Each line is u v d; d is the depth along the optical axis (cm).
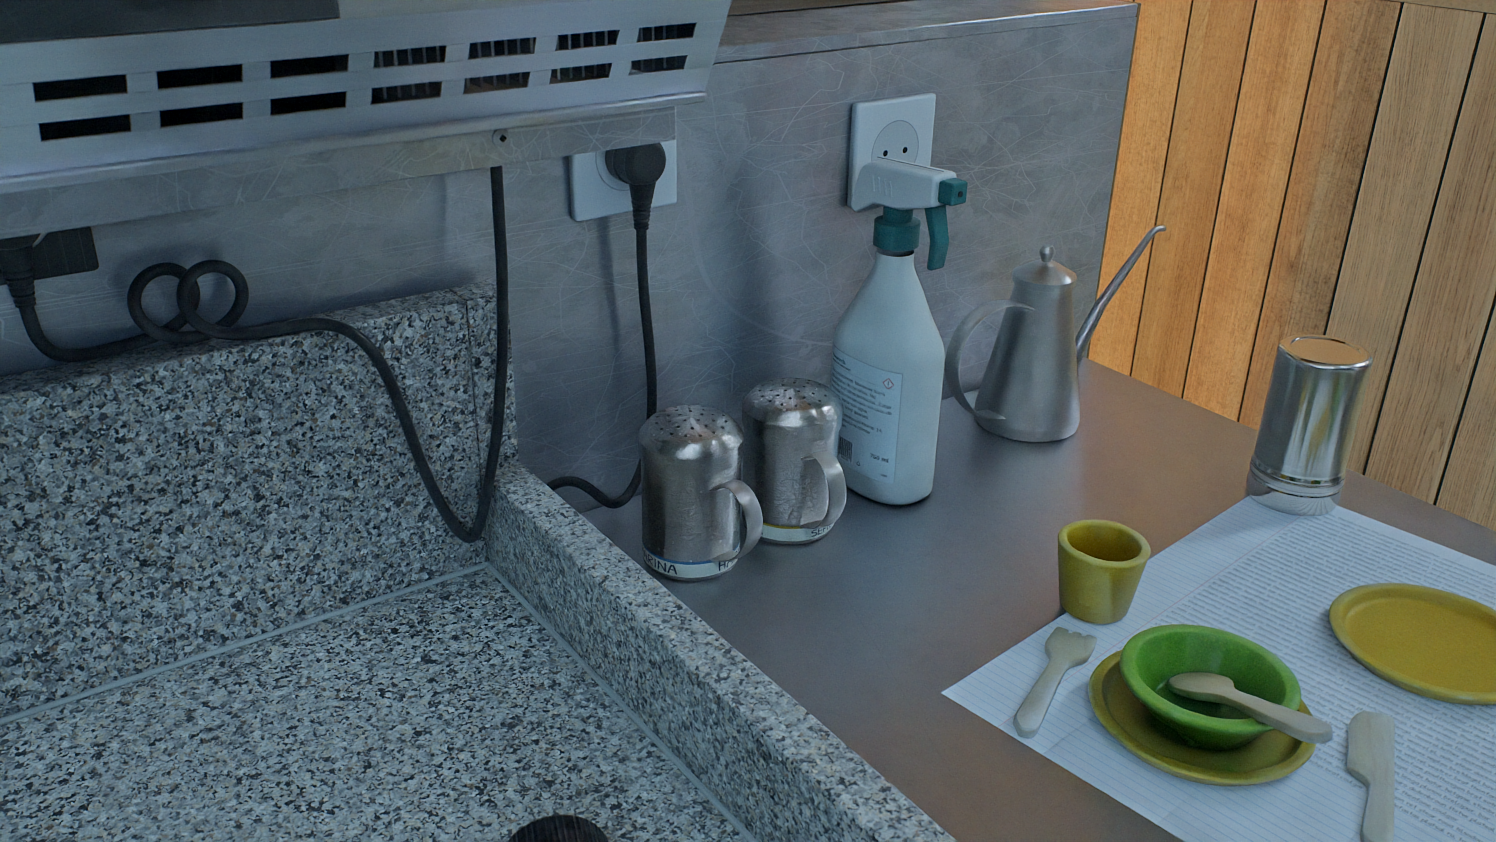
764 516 92.9
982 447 108.2
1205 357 234.3
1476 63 183.5
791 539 93.1
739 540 91.0
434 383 82.5
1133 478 103.5
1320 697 78.1
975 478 103.1
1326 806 69.5
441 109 53.0
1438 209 193.0
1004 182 112.5
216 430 75.3
